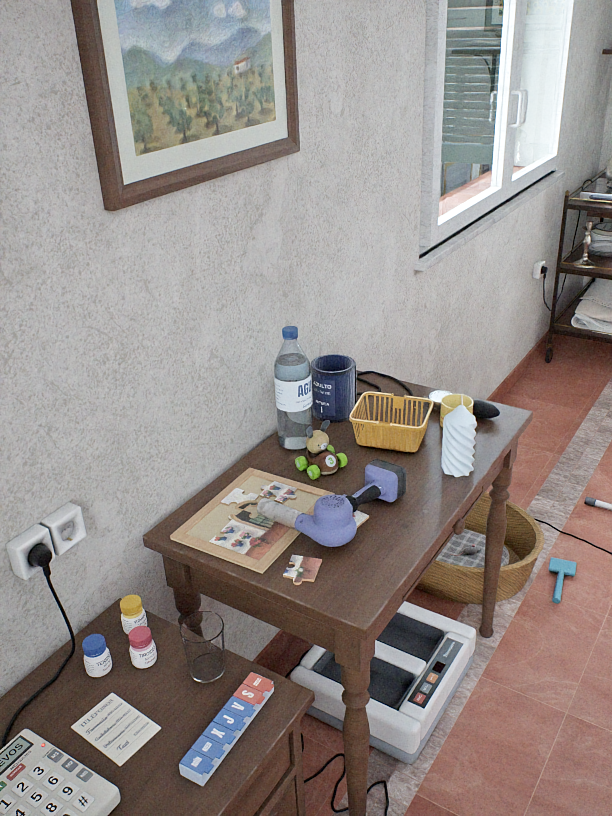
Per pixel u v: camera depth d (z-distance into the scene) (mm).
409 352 2485
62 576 1384
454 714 1972
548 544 2551
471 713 1972
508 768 1830
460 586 2273
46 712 1264
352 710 1428
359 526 1505
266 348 1776
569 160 3552
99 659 1311
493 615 2169
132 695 1288
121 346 1379
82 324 1290
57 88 1144
